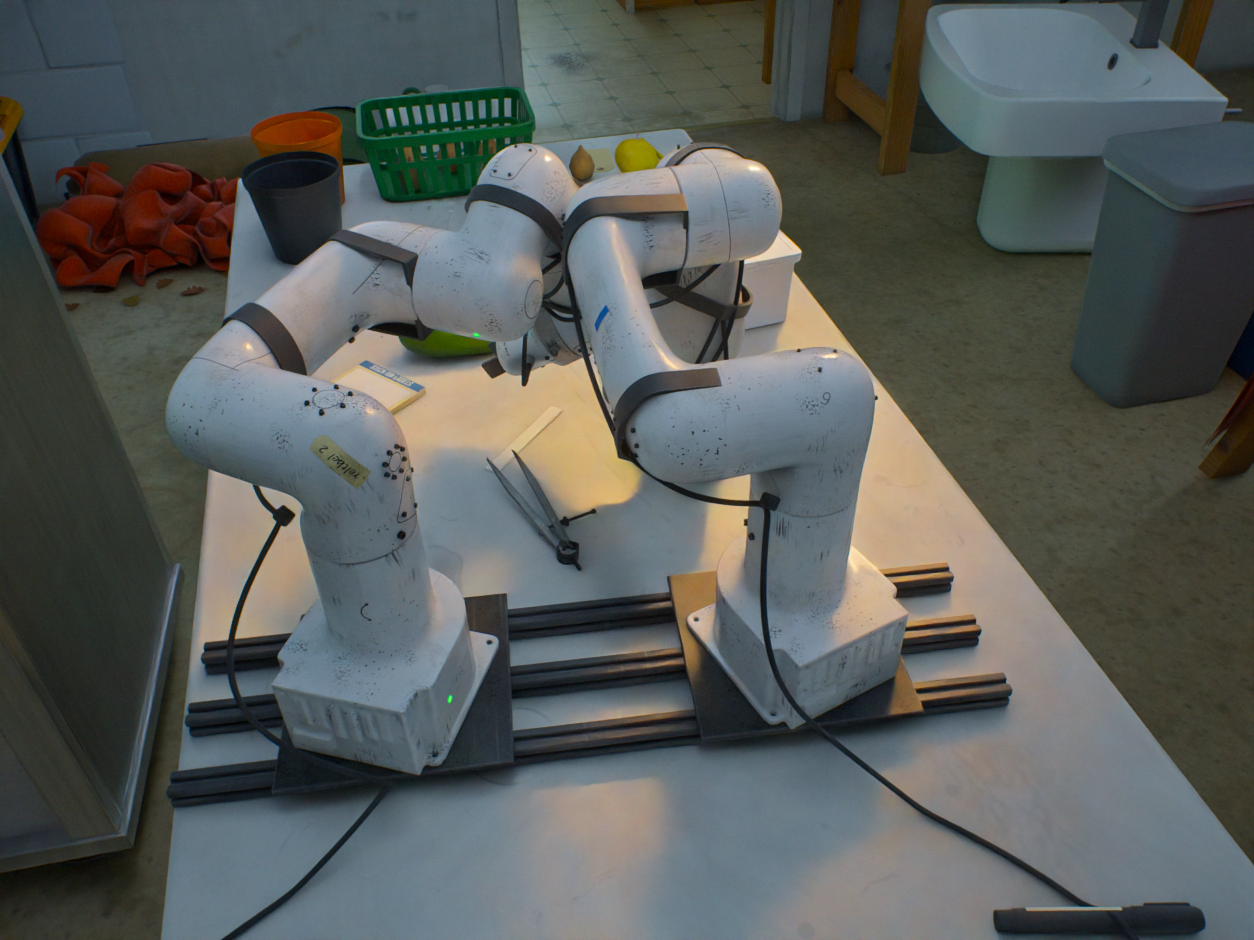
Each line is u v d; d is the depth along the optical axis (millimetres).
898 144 3378
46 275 1441
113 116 3226
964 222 3167
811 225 3162
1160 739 1705
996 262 2969
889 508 1043
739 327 949
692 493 731
